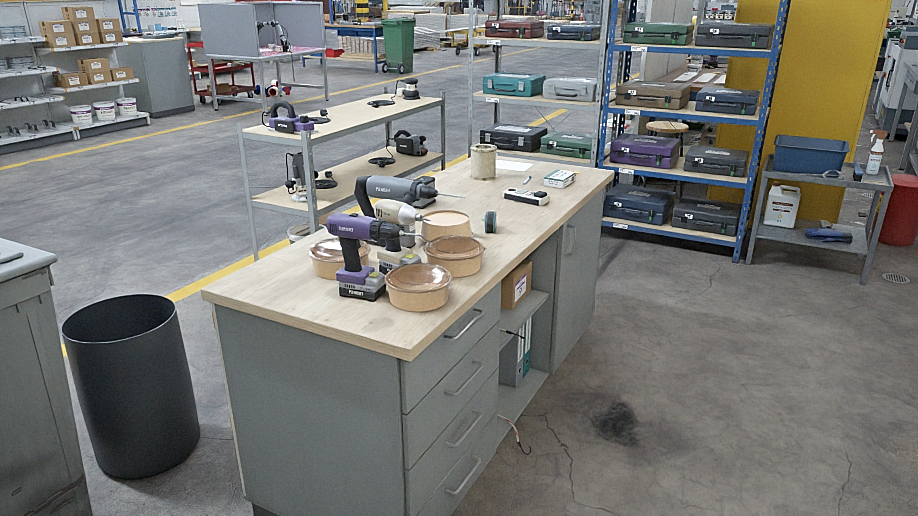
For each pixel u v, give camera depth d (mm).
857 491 2374
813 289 3933
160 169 6412
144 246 4554
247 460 2104
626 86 4317
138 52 8465
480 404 2156
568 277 2809
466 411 2057
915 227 4520
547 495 2354
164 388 2346
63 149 7166
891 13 13250
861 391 2954
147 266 4235
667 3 5839
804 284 3997
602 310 3678
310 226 3610
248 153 7012
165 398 2358
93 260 4324
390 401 1688
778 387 2982
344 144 7405
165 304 2508
